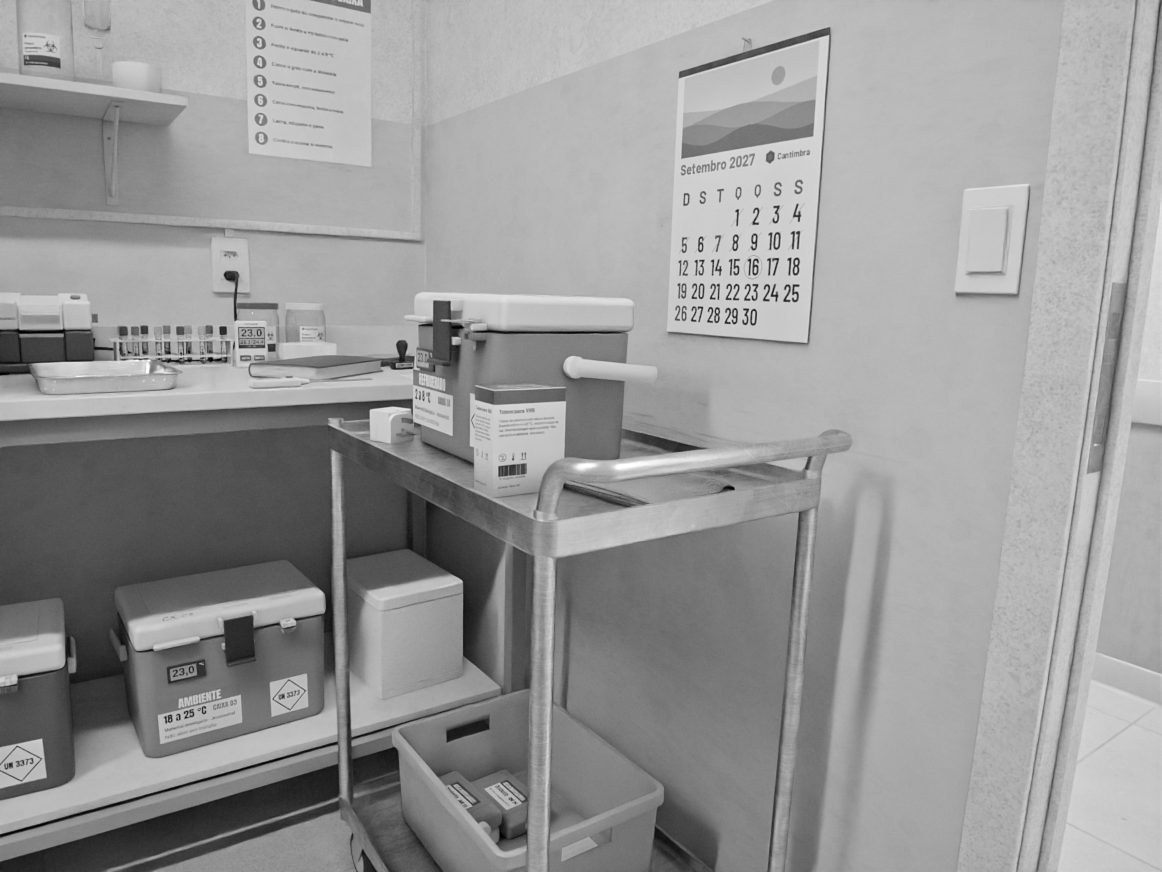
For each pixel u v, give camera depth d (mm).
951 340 957
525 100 1690
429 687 1815
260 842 1551
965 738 978
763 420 1213
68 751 1399
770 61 1141
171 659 1476
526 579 1837
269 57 1847
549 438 992
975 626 958
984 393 929
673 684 1434
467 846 1182
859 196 1046
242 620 1526
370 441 1297
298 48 1880
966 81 915
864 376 1062
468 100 1895
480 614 2043
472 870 1177
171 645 1459
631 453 1264
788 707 1085
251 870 1473
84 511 1780
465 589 2103
